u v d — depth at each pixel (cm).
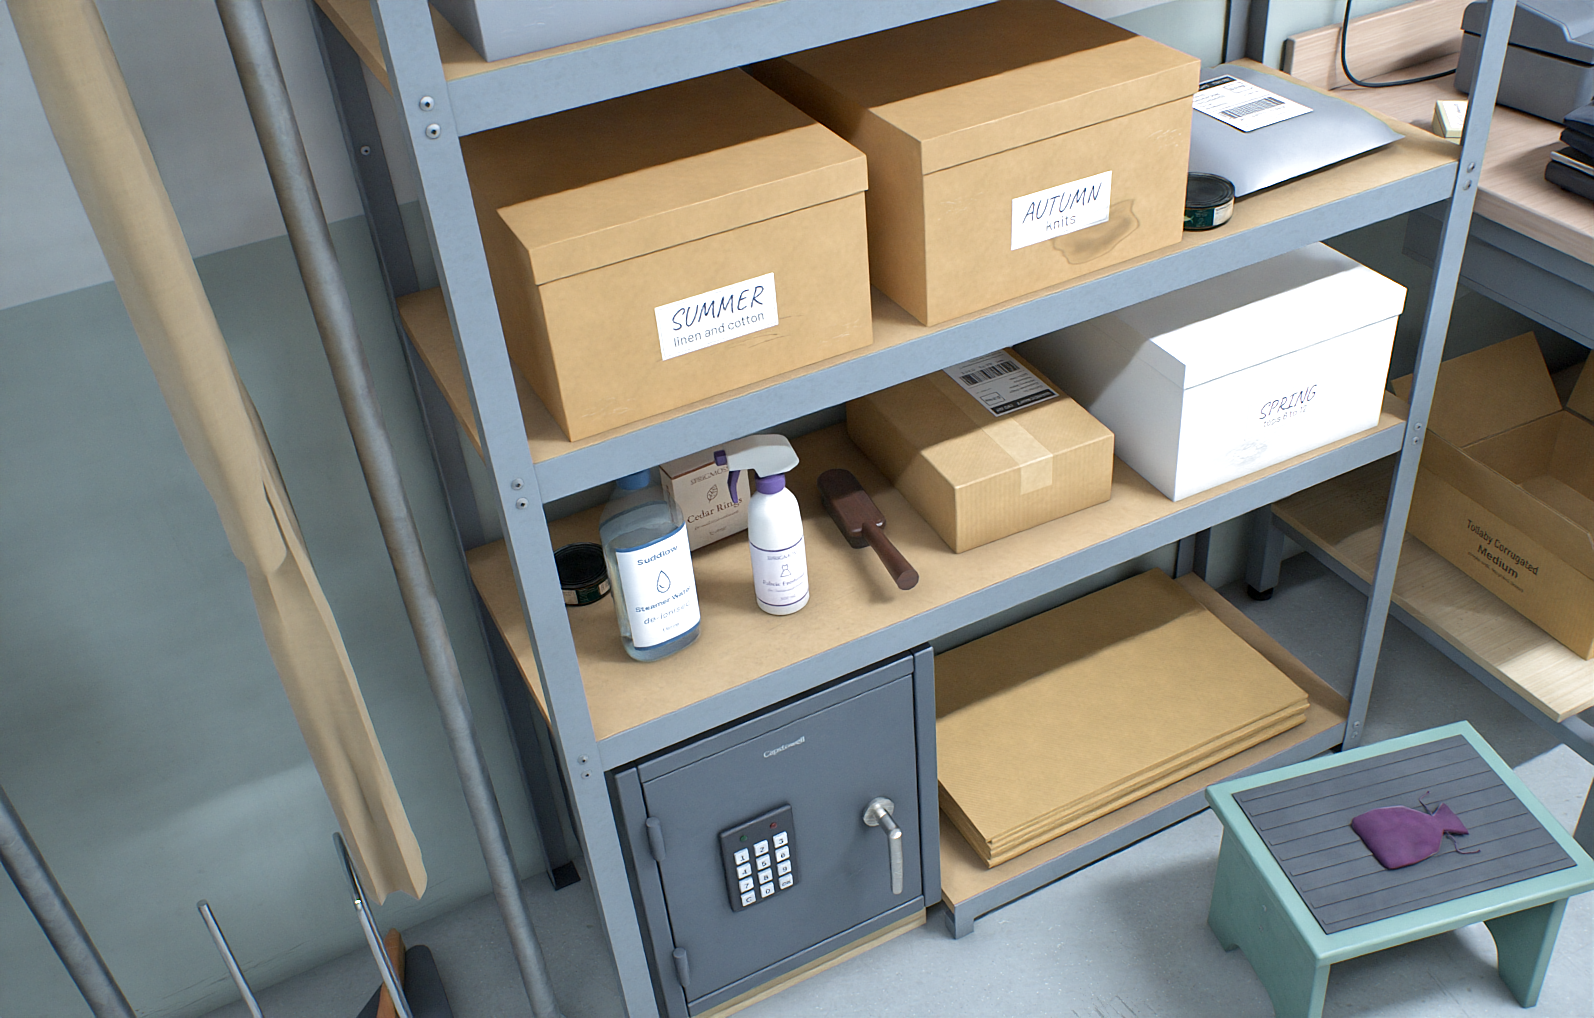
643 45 118.4
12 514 157.9
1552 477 243.1
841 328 144.0
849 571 175.5
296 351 162.7
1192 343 172.4
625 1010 183.8
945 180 140.2
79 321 150.7
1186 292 182.2
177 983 201.7
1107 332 182.0
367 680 189.8
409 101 112.1
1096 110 143.9
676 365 137.6
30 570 162.0
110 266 98.2
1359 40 206.5
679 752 164.5
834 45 159.0
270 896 201.1
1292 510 242.7
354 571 180.5
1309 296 178.9
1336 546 234.3
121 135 92.7
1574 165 174.5
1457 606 220.8
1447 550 228.6
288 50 146.2
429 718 197.5
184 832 189.3
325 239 125.7
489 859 172.4
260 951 205.4
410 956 201.3
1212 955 200.8
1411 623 223.9
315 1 140.0
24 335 149.0
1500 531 216.9
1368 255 234.1
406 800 203.1
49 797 177.8
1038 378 187.6
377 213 157.9
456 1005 204.4
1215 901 200.4
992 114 140.0
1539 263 181.0
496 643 195.0
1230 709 218.4
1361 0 205.8
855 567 176.0
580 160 139.3
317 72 148.5
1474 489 215.5
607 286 130.1
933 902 201.8
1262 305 178.1
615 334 133.0
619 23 118.3
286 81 147.6
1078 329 188.6
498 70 114.3
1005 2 165.7
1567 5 191.1
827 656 164.8
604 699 161.1
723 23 120.5
